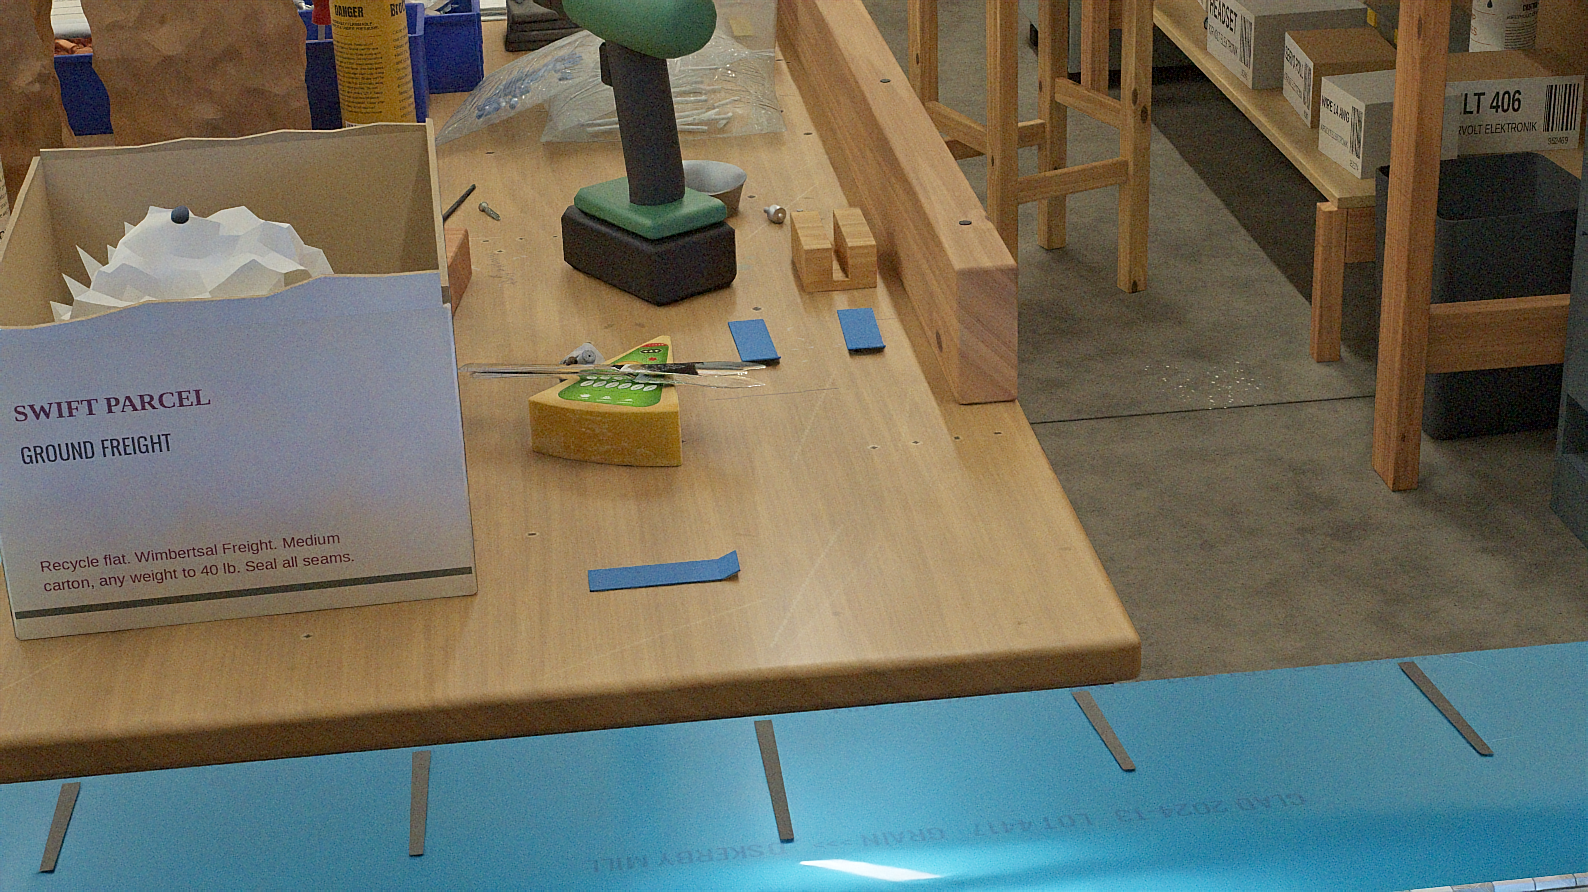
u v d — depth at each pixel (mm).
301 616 1356
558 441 1526
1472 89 3999
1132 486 3599
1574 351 3358
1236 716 927
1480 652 972
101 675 1305
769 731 932
